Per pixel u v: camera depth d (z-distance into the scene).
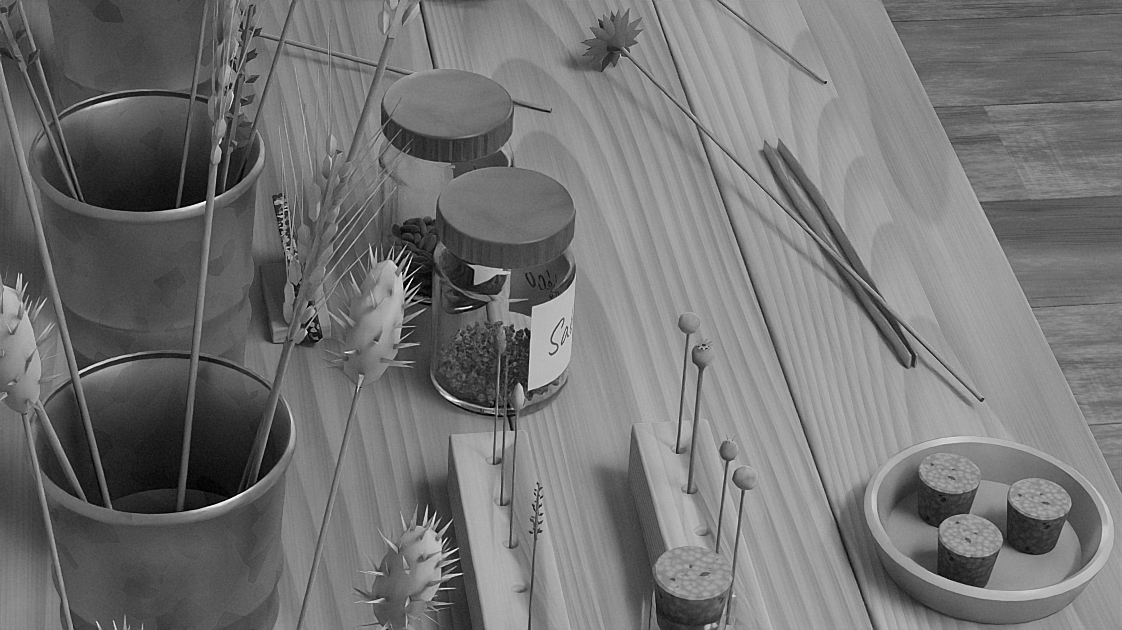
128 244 0.922
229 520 0.800
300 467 1.103
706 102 1.347
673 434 1.084
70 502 0.792
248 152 0.952
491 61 1.369
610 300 1.206
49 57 1.352
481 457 1.066
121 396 0.853
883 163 1.309
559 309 1.111
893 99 1.358
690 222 1.260
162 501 0.879
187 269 0.935
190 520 0.789
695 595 0.841
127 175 0.990
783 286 1.222
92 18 1.052
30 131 1.296
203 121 0.977
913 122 1.341
